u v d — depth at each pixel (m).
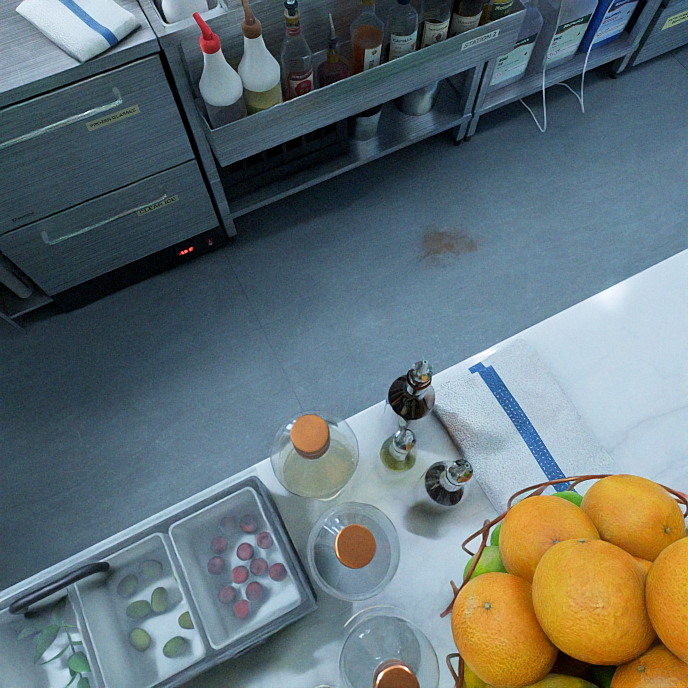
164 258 1.790
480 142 2.057
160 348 1.763
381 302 1.820
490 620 0.388
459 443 0.680
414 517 0.662
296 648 0.612
